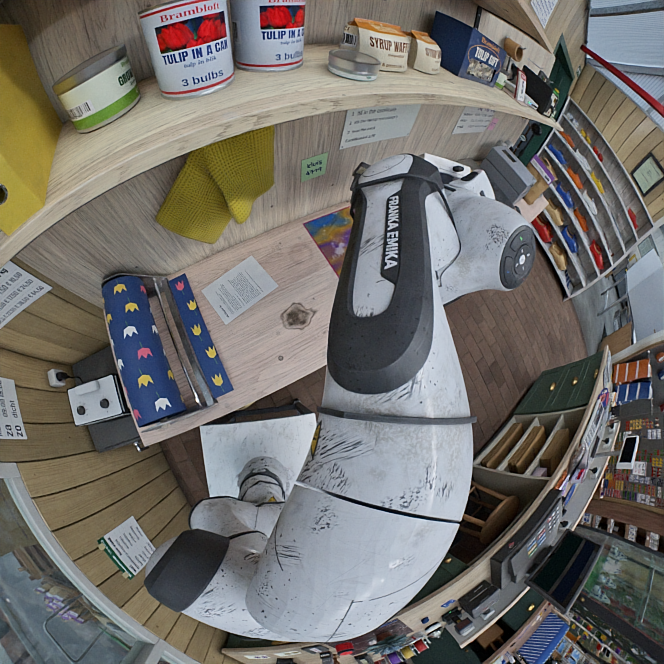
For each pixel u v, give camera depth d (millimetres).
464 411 100
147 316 539
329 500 91
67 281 490
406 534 65
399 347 104
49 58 109
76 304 608
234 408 572
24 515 218
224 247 723
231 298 674
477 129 680
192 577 87
